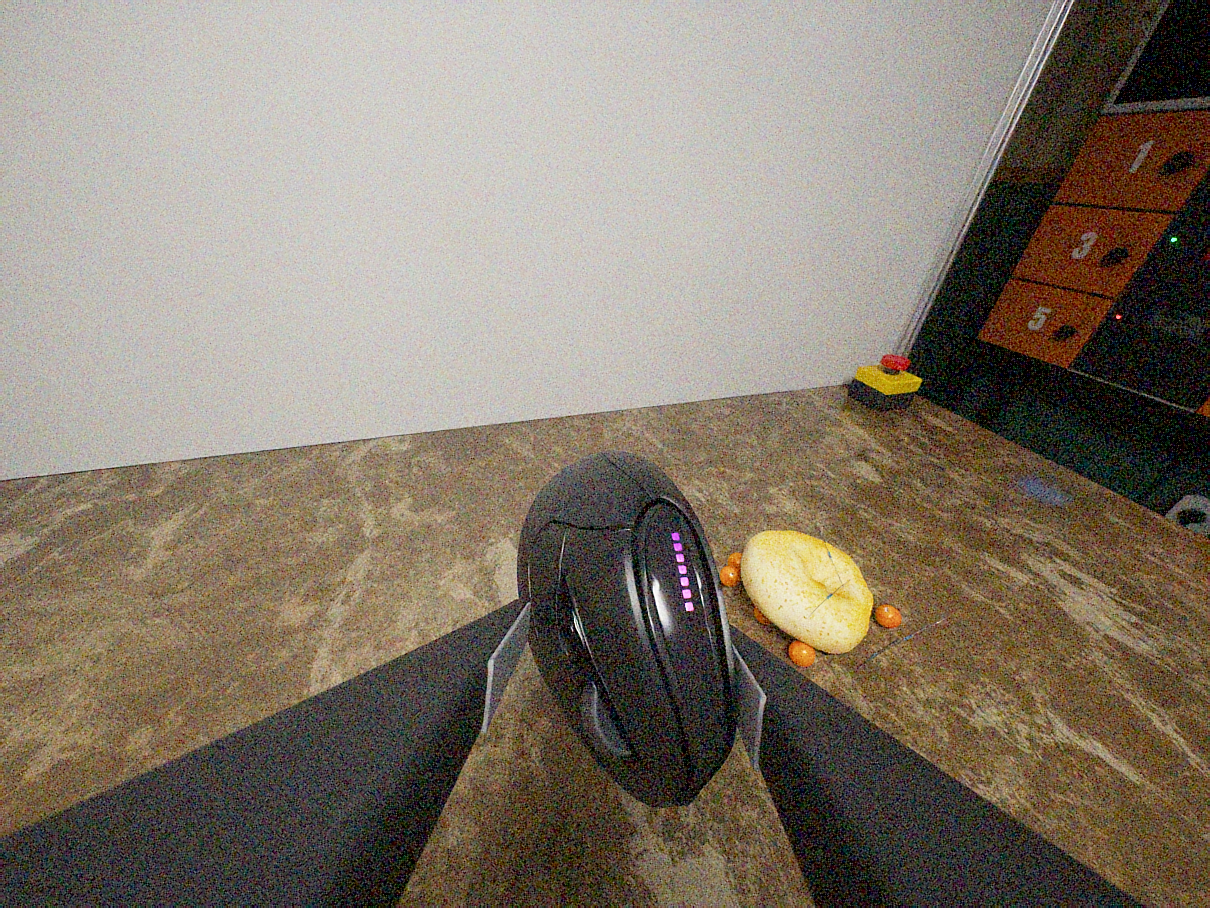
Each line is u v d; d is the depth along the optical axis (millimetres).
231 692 291
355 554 397
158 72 339
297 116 377
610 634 107
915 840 56
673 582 114
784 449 590
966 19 511
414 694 77
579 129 448
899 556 431
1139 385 1036
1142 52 969
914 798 64
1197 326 943
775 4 443
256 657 312
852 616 311
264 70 357
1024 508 508
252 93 361
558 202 479
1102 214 1060
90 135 346
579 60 418
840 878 59
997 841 57
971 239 1518
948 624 367
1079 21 1211
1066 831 252
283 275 436
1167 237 968
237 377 472
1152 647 359
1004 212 1485
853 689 316
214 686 294
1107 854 244
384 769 59
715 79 462
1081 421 1362
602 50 419
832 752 73
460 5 372
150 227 386
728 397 716
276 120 374
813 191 567
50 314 396
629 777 116
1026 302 1223
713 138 493
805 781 71
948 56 527
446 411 571
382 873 53
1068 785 271
